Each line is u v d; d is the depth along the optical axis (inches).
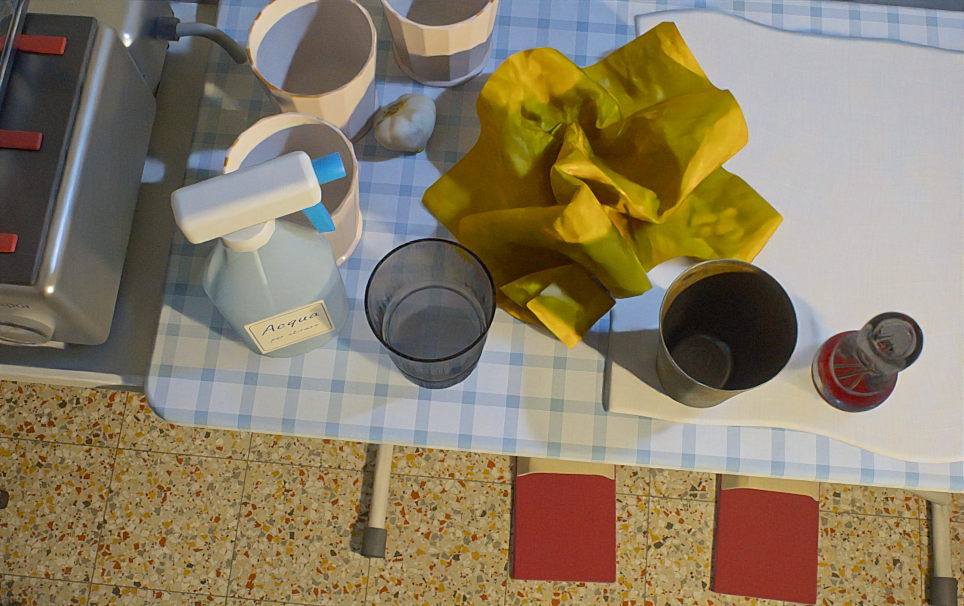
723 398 26.50
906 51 32.09
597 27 32.42
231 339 29.28
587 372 28.95
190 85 32.90
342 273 29.89
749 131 31.25
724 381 28.54
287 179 21.55
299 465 62.98
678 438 28.36
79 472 62.87
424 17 32.26
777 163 30.92
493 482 62.63
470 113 31.49
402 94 31.70
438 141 31.20
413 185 30.75
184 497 62.39
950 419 28.47
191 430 63.67
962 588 60.56
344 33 30.29
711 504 62.17
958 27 32.41
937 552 60.31
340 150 28.15
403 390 28.81
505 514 62.03
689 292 26.71
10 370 29.34
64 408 64.11
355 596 60.56
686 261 29.92
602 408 28.63
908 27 32.41
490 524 61.84
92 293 28.05
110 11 29.64
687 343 28.89
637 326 29.33
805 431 28.39
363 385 28.85
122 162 29.39
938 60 31.99
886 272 29.83
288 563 61.16
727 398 26.78
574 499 61.82
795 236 30.19
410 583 60.79
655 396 28.68
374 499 61.26
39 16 27.72
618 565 61.07
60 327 27.92
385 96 31.68
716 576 60.41
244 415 28.60
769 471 28.12
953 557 61.12
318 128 27.94
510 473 62.79
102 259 28.55
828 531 61.64
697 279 26.27
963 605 60.26
